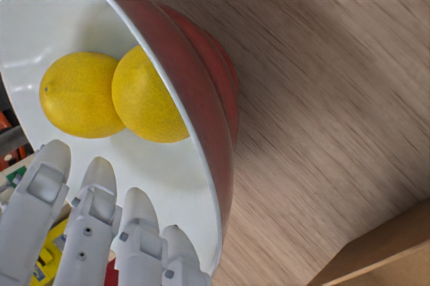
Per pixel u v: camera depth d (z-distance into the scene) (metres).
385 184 0.160
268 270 0.271
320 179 0.188
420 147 0.138
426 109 0.129
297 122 0.179
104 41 0.207
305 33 0.151
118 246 0.110
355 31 0.135
